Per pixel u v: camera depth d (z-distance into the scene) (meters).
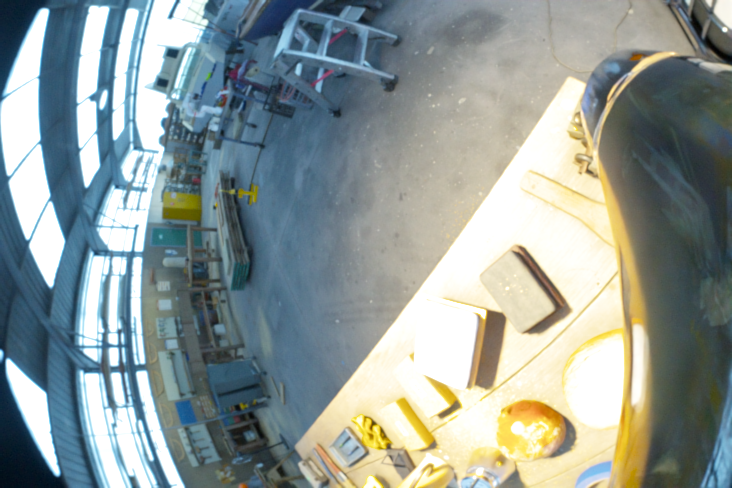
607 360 0.182
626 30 0.784
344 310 1.792
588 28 0.899
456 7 1.349
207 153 7.921
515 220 0.330
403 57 1.583
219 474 2.324
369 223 1.662
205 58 3.883
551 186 0.290
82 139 2.074
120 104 4.220
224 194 3.490
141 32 3.791
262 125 3.192
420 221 1.433
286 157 2.497
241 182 3.607
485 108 1.233
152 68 5.471
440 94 1.393
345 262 1.792
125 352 2.360
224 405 2.270
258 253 2.888
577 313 0.277
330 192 1.937
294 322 2.269
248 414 4.009
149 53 4.858
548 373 0.290
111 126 3.674
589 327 0.267
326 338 1.935
